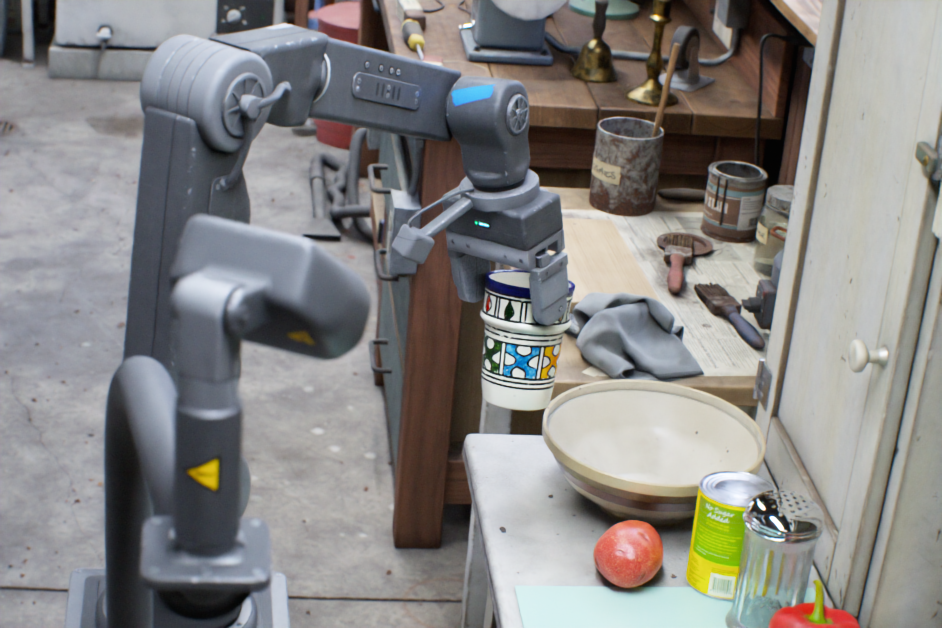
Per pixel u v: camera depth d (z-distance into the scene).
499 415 2.954
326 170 5.159
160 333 1.353
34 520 3.349
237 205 1.363
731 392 2.276
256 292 0.846
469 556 3.079
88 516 3.380
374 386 3.966
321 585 3.239
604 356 2.268
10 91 5.594
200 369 0.841
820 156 1.841
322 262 0.859
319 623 3.130
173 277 0.872
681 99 3.080
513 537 1.818
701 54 3.348
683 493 1.768
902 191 1.604
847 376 1.738
